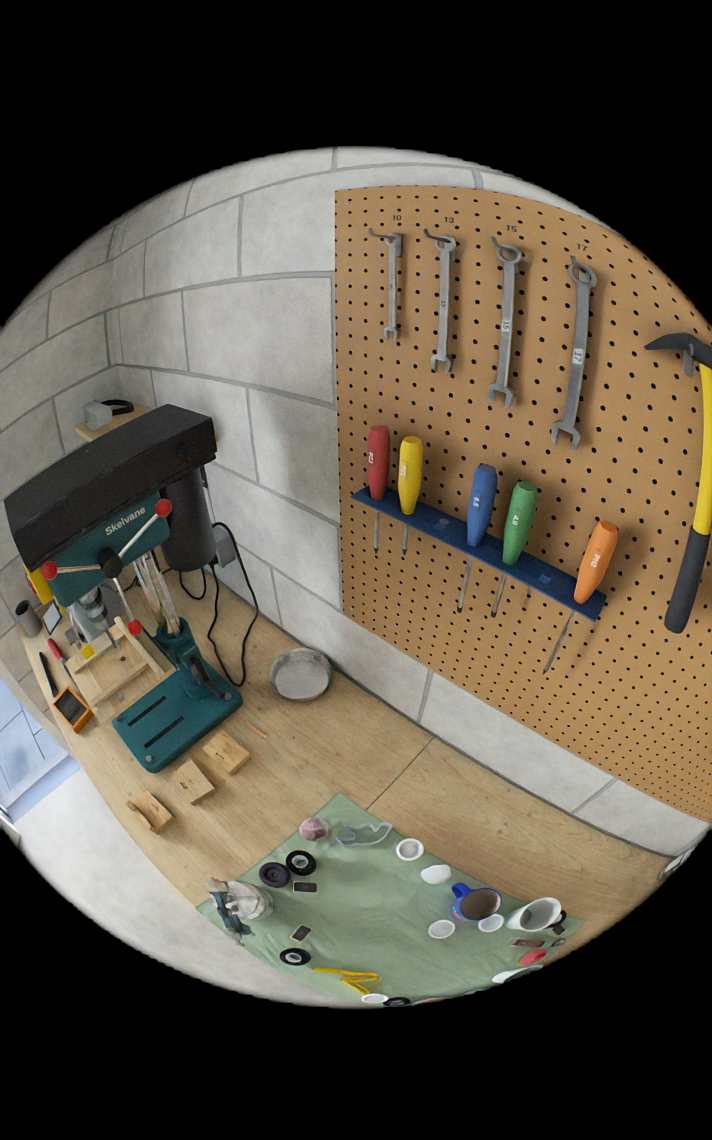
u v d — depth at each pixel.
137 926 1.021
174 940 1.025
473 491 0.483
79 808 1.484
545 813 0.797
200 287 0.670
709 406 0.238
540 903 0.559
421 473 0.543
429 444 0.541
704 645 0.383
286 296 0.567
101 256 0.746
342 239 0.418
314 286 0.525
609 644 0.501
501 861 0.722
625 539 0.418
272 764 0.918
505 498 0.509
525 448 0.453
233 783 0.876
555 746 0.712
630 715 0.523
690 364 0.245
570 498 0.446
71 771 1.629
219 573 1.321
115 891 1.167
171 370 0.903
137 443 0.583
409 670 0.900
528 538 0.516
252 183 0.414
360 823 0.814
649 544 0.397
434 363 0.453
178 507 0.703
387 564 0.727
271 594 1.143
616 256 0.220
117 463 0.541
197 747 0.937
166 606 0.802
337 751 0.947
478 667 0.709
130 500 0.590
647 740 0.514
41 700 1.381
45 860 1.110
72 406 1.059
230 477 0.970
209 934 1.115
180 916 1.163
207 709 0.982
